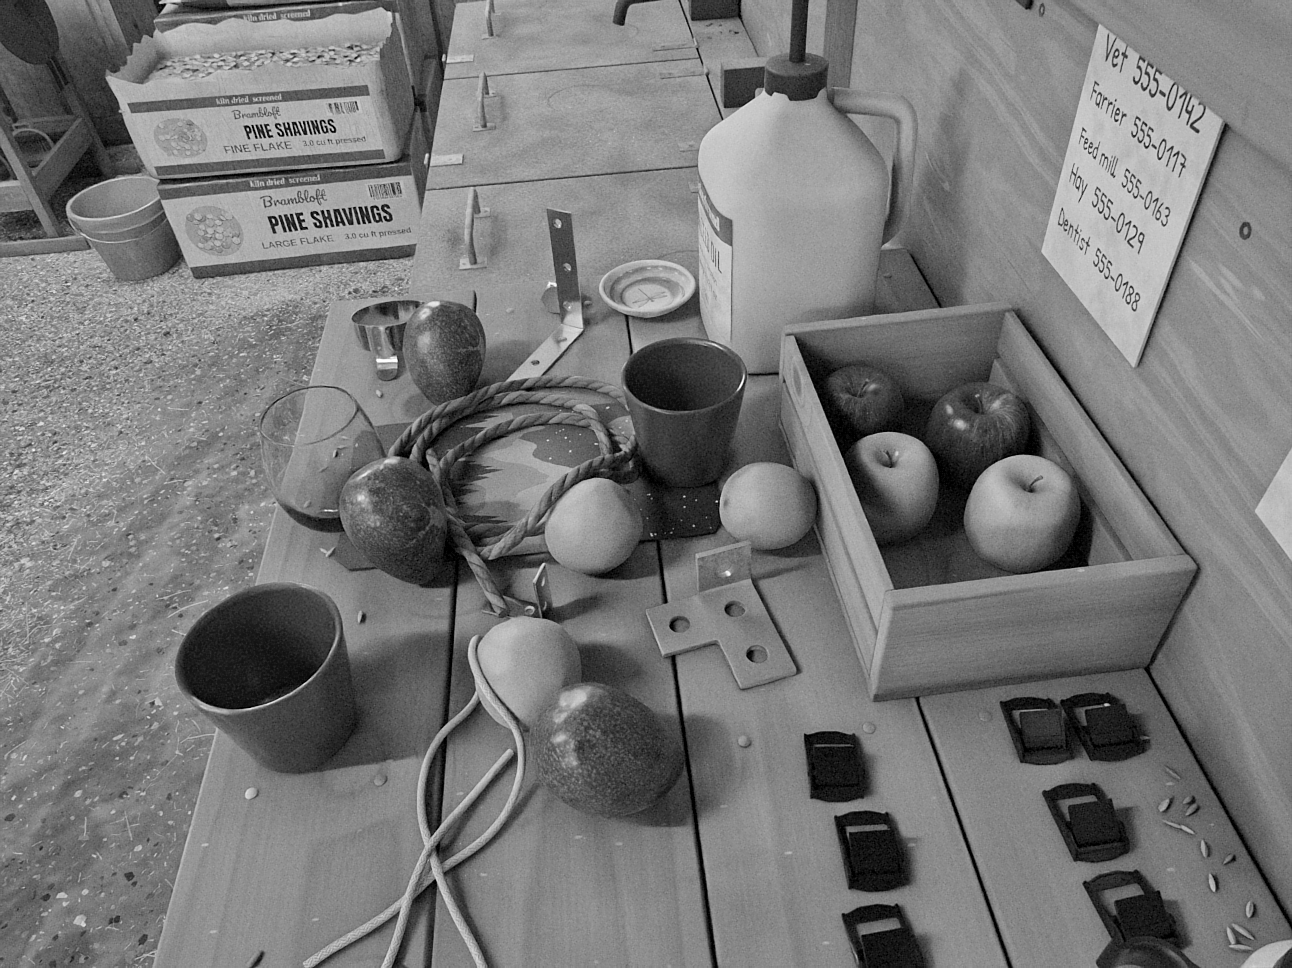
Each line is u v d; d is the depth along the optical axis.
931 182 0.951
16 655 1.839
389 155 2.617
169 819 1.574
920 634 0.577
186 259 2.773
